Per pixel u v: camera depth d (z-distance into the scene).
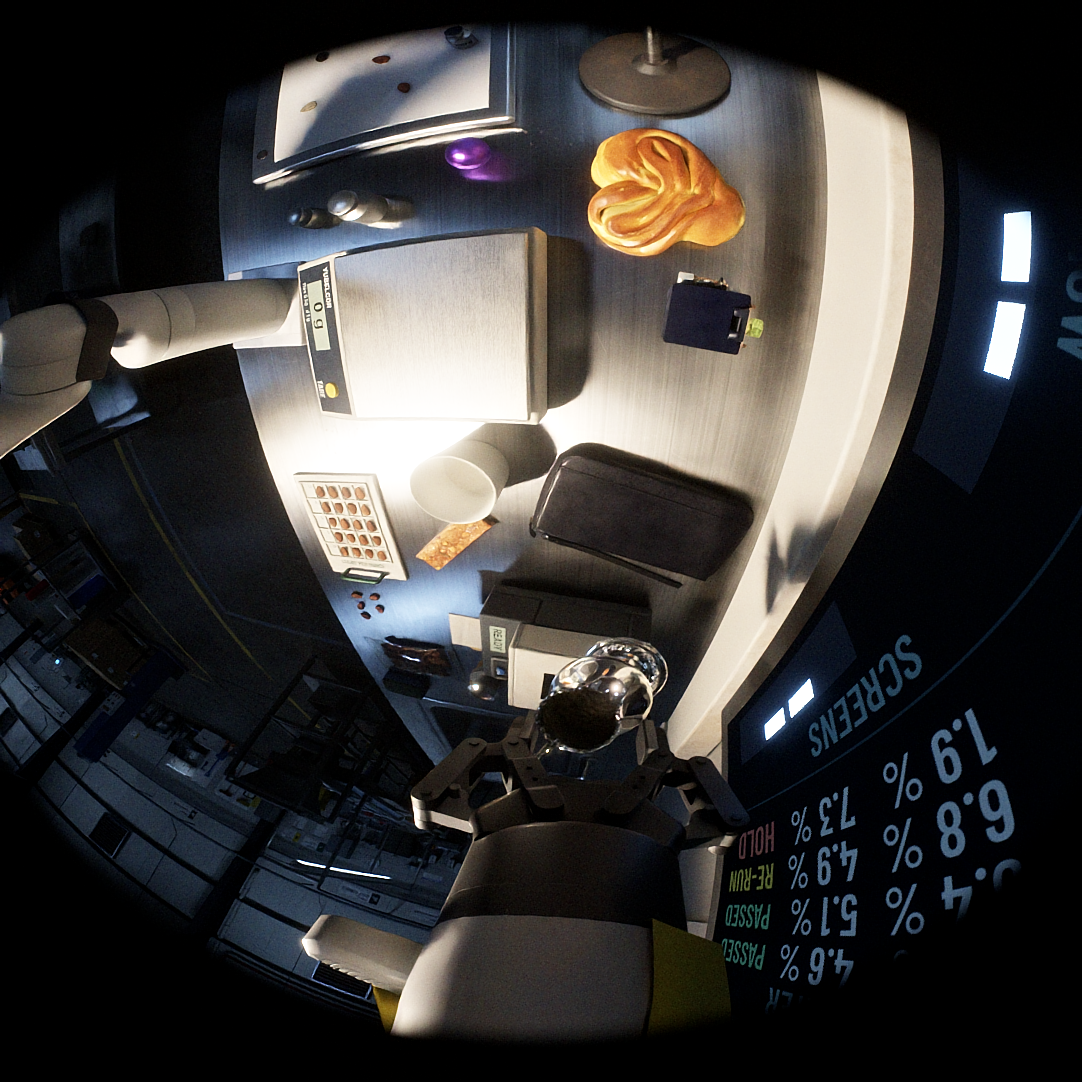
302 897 5.433
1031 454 0.057
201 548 2.391
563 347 0.404
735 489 0.469
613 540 0.522
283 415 0.523
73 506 2.664
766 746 0.180
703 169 0.223
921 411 0.102
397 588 0.713
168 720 8.785
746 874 0.132
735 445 0.435
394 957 0.066
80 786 6.114
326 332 0.391
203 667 4.289
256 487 1.883
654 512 0.483
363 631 0.838
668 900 0.078
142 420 1.425
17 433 0.157
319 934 0.068
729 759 0.225
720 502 0.459
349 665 2.913
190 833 6.191
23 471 2.636
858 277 0.173
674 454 0.459
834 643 0.146
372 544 0.637
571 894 0.075
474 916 0.070
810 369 0.267
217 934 3.778
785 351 0.355
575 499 0.494
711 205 0.248
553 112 0.224
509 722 1.360
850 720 0.117
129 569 3.055
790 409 0.393
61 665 8.868
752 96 0.169
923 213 0.069
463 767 0.168
